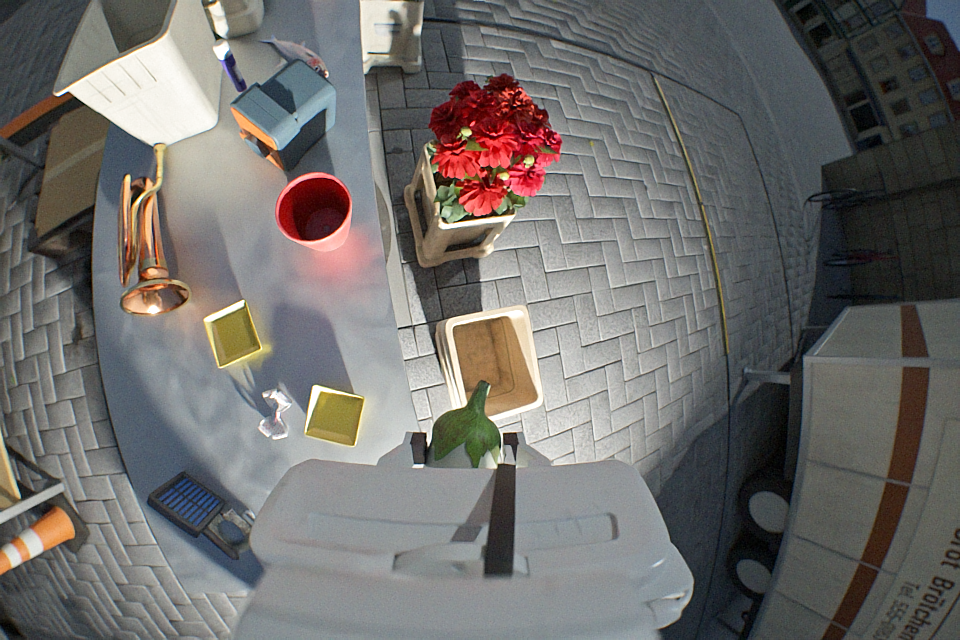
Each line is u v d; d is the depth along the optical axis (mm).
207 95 307
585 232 1207
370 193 457
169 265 347
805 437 1133
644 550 93
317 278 430
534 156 496
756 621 1211
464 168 484
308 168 424
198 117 317
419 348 988
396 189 974
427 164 678
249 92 269
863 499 740
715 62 1910
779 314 1876
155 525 307
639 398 1287
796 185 2365
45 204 389
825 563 862
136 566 569
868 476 737
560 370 1148
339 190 372
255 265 398
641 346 1288
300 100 314
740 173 1764
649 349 1312
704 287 1474
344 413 433
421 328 992
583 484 135
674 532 1397
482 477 142
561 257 1164
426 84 1011
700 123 1616
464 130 435
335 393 426
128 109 213
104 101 171
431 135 1016
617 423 1237
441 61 1032
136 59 157
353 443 423
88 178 465
